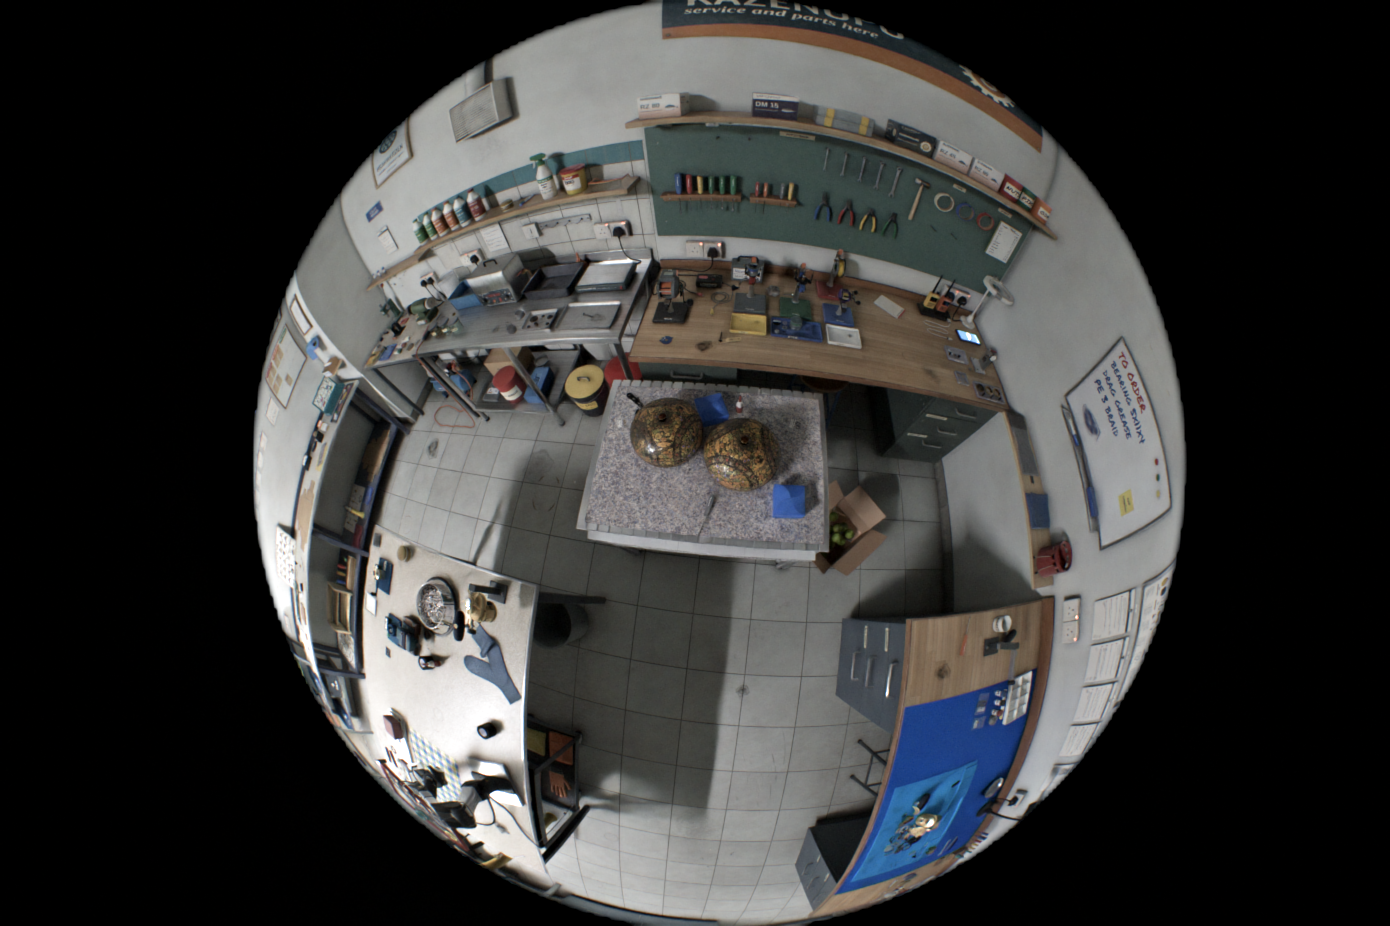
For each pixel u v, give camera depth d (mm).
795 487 1034
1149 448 328
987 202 765
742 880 796
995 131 399
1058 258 659
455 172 768
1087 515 669
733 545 1015
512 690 749
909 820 507
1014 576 1051
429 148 524
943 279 1270
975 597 1304
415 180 674
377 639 730
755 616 1594
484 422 2065
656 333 1294
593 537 1023
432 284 1393
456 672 747
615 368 1738
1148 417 324
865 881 335
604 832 985
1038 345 951
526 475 1900
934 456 1763
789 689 1432
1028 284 928
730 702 1410
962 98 329
